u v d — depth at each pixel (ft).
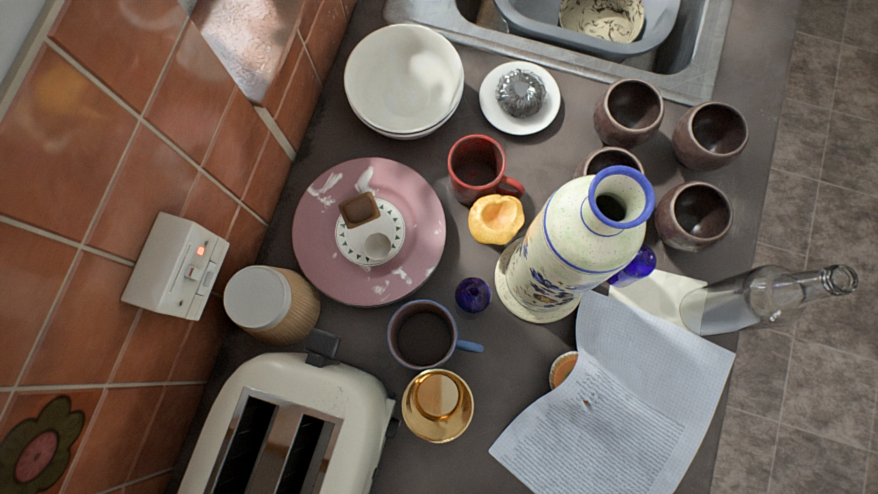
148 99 1.473
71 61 1.194
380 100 2.571
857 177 5.728
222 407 1.739
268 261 2.477
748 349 5.338
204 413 2.335
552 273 1.678
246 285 2.092
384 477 2.276
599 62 2.691
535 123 2.572
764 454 5.123
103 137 1.343
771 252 5.553
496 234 2.192
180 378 2.110
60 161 1.236
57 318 1.372
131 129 1.433
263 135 2.193
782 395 5.241
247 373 1.763
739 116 2.333
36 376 1.360
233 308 2.072
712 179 2.563
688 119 2.329
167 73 1.507
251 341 2.402
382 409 2.011
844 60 6.031
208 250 1.779
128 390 1.781
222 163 1.942
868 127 5.853
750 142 2.603
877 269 5.511
